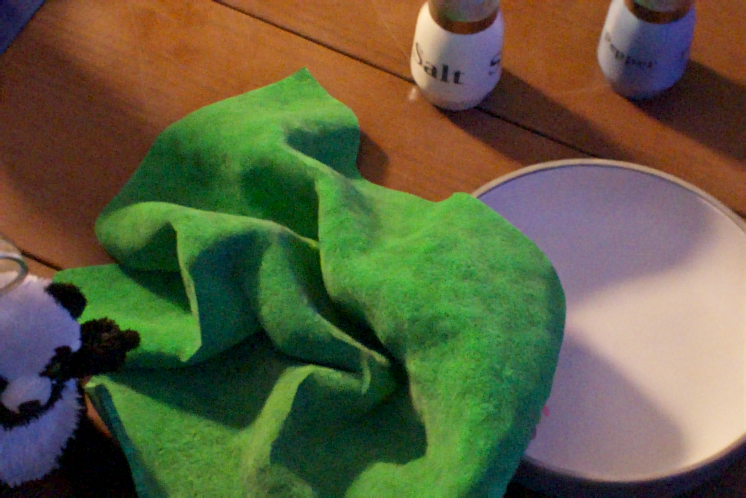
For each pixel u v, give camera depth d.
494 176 0.953
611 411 0.874
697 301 0.907
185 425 0.866
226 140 0.923
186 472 0.853
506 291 0.839
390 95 0.978
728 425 0.867
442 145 0.962
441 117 0.972
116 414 0.825
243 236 0.851
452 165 0.956
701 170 0.960
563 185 0.917
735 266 0.903
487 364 0.815
